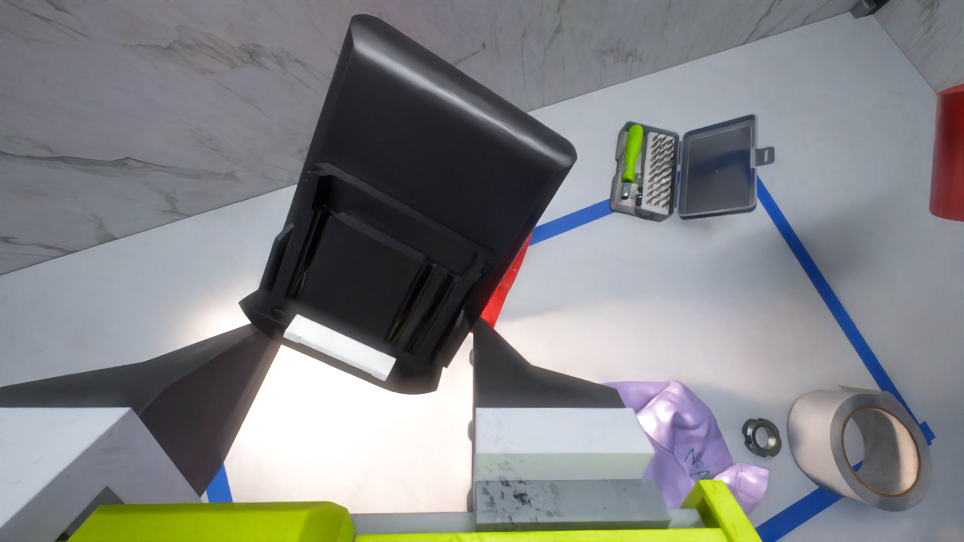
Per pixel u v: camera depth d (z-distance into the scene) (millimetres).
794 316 407
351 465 327
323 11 238
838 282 424
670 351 383
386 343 110
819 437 339
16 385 78
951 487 374
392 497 324
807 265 425
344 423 336
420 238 103
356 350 107
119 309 343
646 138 429
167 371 86
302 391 339
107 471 67
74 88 221
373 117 99
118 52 213
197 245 365
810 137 475
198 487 89
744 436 367
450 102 98
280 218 380
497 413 74
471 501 84
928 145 491
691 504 75
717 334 393
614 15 351
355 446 332
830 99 496
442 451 338
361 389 345
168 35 215
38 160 254
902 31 526
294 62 263
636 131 420
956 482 376
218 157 315
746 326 399
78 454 62
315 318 105
